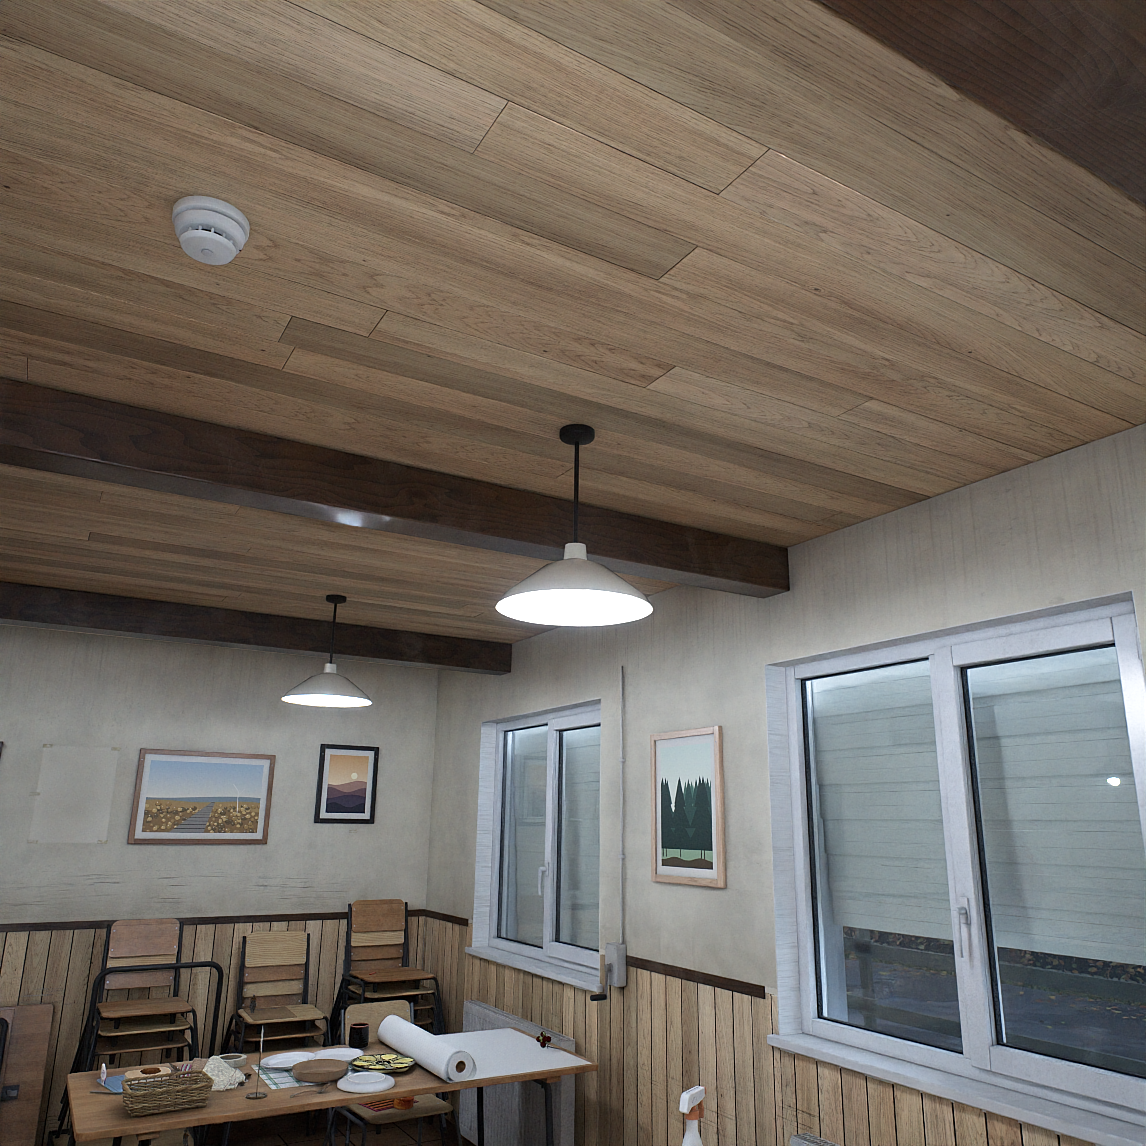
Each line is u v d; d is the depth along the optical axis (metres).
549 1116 3.419
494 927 4.994
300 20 1.140
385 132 1.324
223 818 5.092
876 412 2.188
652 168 1.388
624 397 2.131
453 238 1.561
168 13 1.133
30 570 3.707
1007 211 1.473
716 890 3.321
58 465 2.166
